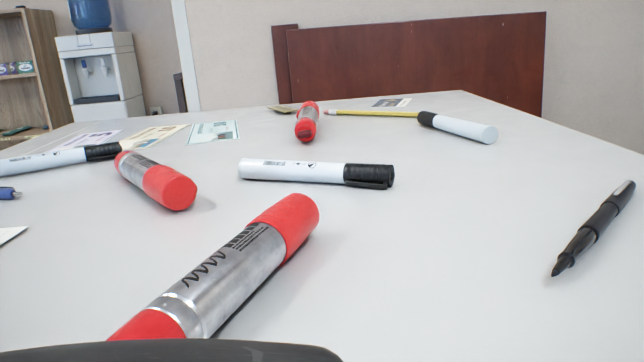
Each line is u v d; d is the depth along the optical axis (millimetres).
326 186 384
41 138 716
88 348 100
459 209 316
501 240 266
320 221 314
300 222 261
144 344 99
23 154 609
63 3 2888
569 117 1950
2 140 2795
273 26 1754
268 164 402
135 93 2918
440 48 1773
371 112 674
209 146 565
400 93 1820
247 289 212
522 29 1759
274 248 235
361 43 1761
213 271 201
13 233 327
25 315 226
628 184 308
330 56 1772
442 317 201
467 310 204
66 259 285
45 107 2755
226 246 222
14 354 104
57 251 298
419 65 1790
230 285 201
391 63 1785
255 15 1761
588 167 381
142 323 167
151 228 324
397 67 1790
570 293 210
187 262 269
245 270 212
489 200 327
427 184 370
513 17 1746
